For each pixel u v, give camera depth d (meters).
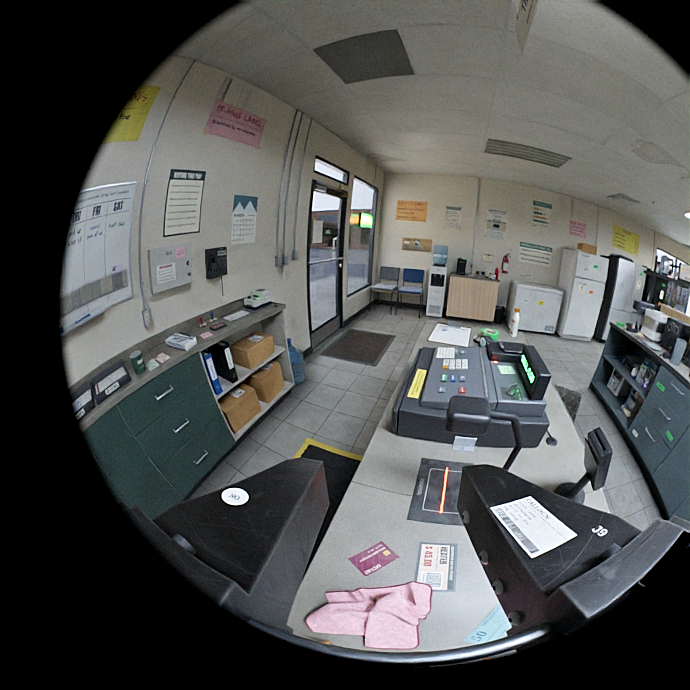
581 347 3.552
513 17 0.336
